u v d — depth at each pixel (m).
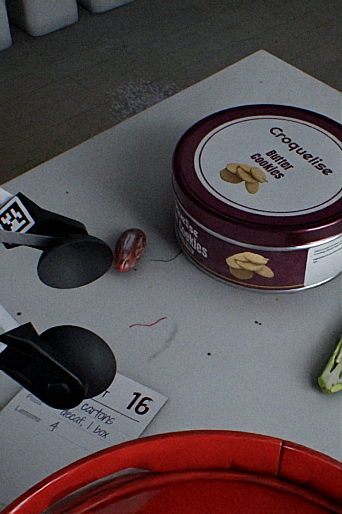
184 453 0.304
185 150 0.741
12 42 2.316
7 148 1.998
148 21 2.457
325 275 0.743
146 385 0.657
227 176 0.721
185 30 2.441
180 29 2.442
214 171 0.724
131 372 0.664
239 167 0.731
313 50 2.427
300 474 0.307
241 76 0.970
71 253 0.431
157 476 0.309
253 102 0.936
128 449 0.291
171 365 0.672
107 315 0.702
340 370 0.671
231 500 0.301
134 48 2.350
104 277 0.732
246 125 0.774
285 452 0.299
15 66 2.237
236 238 0.690
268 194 0.709
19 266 0.732
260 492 0.308
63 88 2.187
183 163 0.728
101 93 2.187
